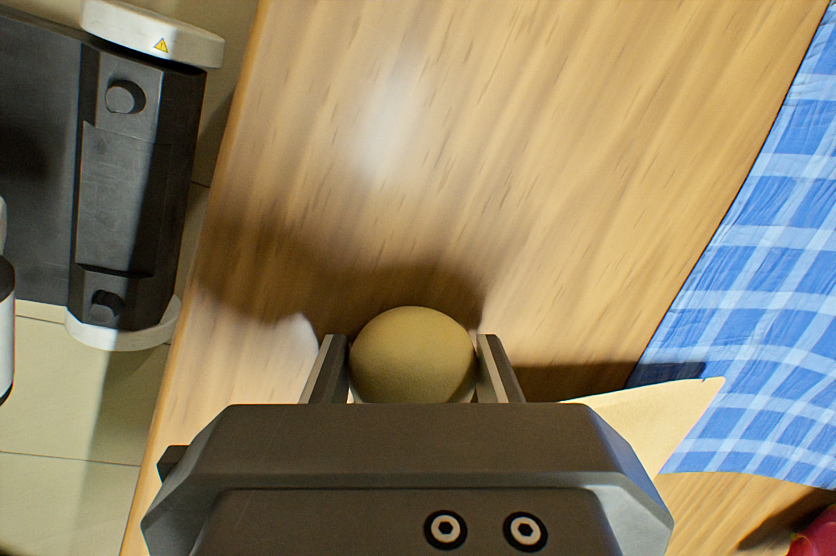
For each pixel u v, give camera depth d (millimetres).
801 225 210
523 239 184
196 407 186
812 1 165
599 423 112
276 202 157
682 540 317
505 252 185
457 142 161
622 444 115
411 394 153
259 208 156
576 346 215
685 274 210
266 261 165
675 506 296
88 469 1201
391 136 155
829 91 182
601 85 163
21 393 1069
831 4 166
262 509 92
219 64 764
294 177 154
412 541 86
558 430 108
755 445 281
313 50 139
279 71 140
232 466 99
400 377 153
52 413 1108
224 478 97
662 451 250
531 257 188
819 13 168
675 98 171
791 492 319
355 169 157
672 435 244
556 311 204
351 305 180
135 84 665
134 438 1189
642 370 230
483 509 92
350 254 171
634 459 114
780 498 320
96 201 745
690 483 288
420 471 97
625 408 213
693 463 276
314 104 146
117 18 643
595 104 165
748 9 162
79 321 809
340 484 96
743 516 320
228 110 900
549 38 152
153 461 194
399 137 156
